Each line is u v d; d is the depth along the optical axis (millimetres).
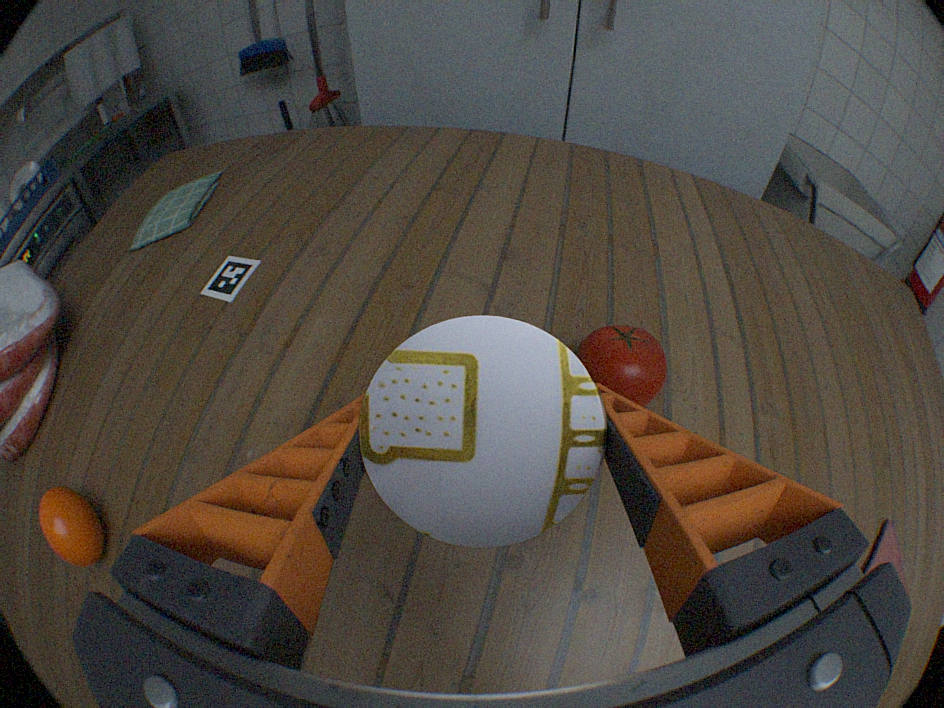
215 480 216
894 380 257
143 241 379
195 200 416
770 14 238
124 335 290
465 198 398
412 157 458
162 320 302
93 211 699
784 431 238
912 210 514
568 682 149
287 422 247
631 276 333
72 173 517
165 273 345
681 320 304
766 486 53
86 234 689
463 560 199
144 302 319
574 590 186
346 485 74
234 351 282
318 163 464
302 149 499
